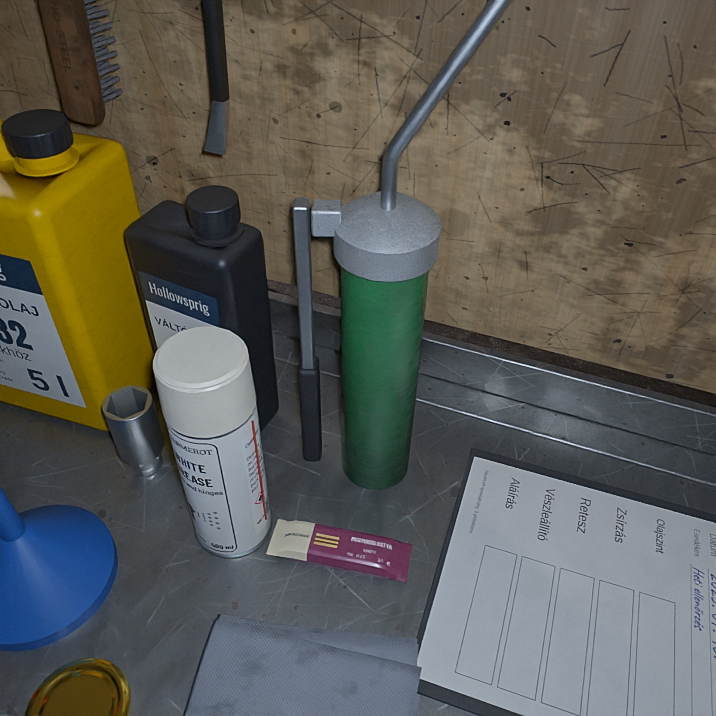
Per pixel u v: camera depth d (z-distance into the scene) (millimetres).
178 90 539
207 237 507
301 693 480
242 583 547
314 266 606
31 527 509
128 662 501
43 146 496
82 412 638
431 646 507
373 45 459
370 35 455
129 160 605
